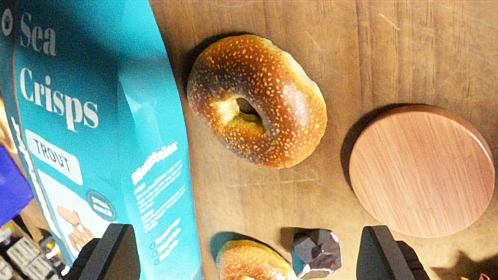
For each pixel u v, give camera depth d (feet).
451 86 0.696
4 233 9.391
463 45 0.644
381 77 0.763
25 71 0.949
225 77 0.842
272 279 1.150
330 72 0.815
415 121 0.733
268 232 1.181
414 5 0.656
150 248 1.092
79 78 0.838
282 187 1.054
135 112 0.968
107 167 0.910
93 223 1.081
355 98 0.817
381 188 0.852
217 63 0.841
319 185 0.987
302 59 0.832
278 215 1.119
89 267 0.302
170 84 0.977
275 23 0.819
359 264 0.394
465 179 0.734
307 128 0.811
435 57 0.685
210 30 0.910
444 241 0.878
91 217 1.065
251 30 0.856
